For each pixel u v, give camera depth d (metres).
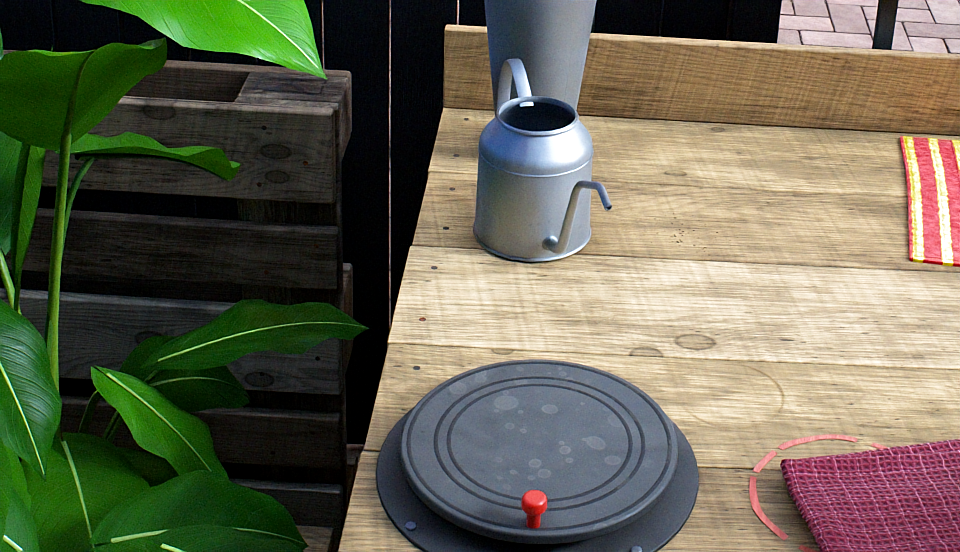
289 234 2.170
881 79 2.137
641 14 2.339
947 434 1.558
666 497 1.435
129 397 1.747
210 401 1.966
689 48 2.112
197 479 1.630
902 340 1.706
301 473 2.365
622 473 1.416
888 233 1.917
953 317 1.755
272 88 2.155
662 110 2.148
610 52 2.112
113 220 2.158
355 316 2.541
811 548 1.392
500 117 1.845
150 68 1.571
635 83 2.131
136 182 2.133
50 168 2.122
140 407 1.743
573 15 1.917
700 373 1.625
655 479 1.412
